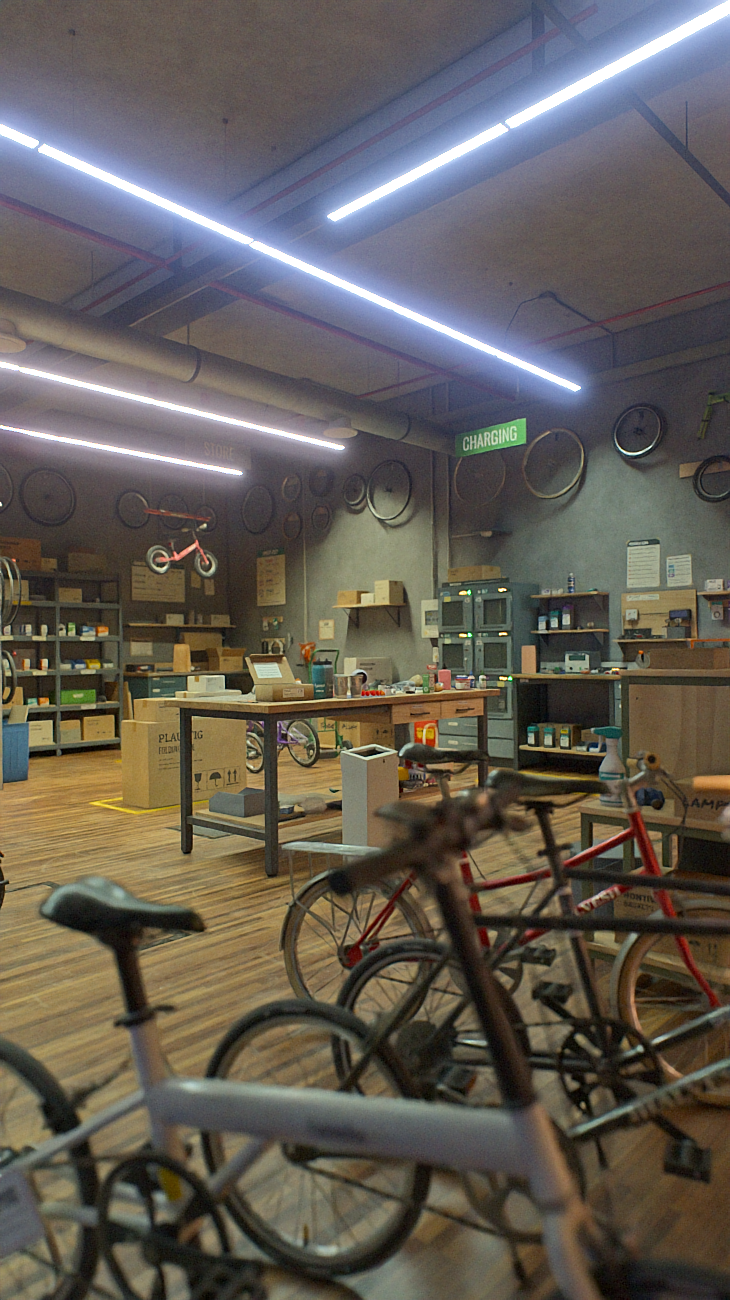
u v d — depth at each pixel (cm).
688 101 391.8
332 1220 163.7
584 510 781.2
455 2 373.3
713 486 699.7
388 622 950.8
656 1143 188.1
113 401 946.9
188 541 1107.8
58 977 288.3
